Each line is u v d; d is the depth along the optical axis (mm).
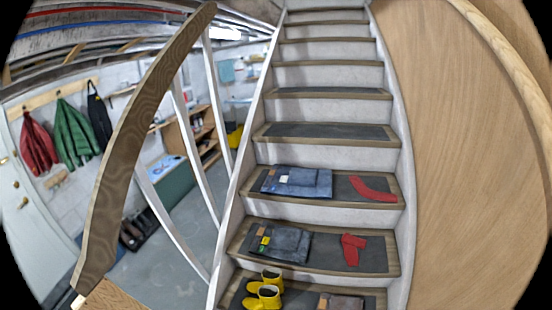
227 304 701
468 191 334
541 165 104
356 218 836
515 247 128
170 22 873
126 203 1628
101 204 313
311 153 1025
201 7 597
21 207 484
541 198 95
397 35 842
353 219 844
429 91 580
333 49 1368
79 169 1107
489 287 153
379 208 747
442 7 353
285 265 725
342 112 1114
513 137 182
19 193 487
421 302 395
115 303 274
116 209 354
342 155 978
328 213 866
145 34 841
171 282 1101
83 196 1128
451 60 394
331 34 1511
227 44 2314
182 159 2036
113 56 1259
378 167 947
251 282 792
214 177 2481
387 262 645
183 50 553
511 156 188
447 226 405
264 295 650
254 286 765
